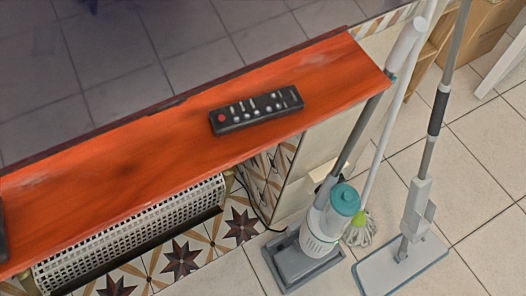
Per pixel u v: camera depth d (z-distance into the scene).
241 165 1.823
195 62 0.651
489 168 1.925
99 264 1.562
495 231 1.755
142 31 0.541
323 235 1.390
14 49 0.462
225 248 1.673
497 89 2.193
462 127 2.049
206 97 0.877
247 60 0.724
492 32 2.152
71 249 1.567
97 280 1.588
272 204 1.636
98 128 0.655
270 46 0.727
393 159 1.934
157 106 0.691
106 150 0.798
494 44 2.300
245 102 0.849
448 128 2.043
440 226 1.760
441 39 1.829
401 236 1.709
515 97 2.167
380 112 1.495
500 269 1.667
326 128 1.332
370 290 1.586
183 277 1.607
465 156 1.956
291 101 0.854
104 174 0.770
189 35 0.594
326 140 1.400
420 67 1.971
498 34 2.222
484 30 2.073
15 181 0.756
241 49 0.688
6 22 0.431
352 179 1.869
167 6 0.529
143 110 0.680
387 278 1.613
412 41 0.894
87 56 0.526
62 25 0.470
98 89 0.584
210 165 0.788
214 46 0.644
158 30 0.555
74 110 0.592
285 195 1.568
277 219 1.716
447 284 1.628
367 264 1.640
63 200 0.739
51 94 0.545
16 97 0.518
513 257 1.696
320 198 1.392
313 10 0.708
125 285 1.582
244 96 0.882
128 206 0.737
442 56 2.227
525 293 1.619
